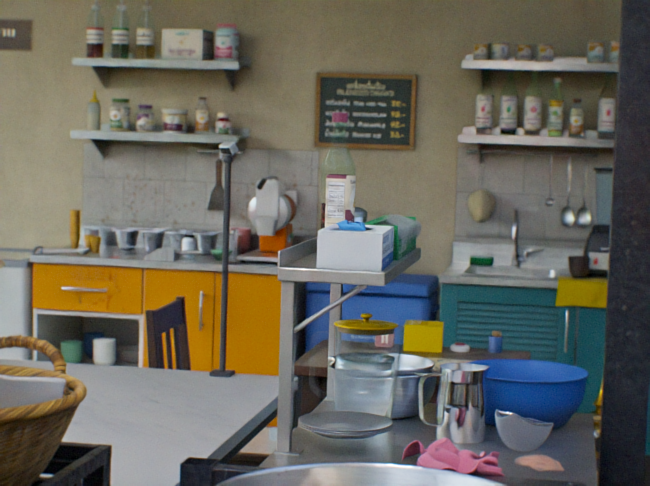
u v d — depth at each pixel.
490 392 2.873
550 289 5.707
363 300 6.018
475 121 6.329
